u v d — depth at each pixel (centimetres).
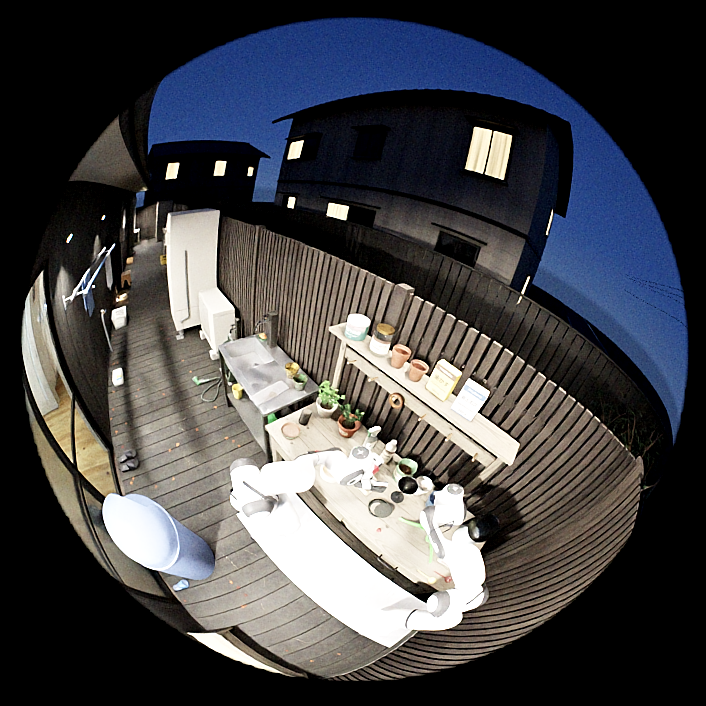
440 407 101.9
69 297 86.9
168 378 246.6
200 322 335.6
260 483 65.2
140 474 140.9
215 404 240.8
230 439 212.1
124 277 389.3
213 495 159.4
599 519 45.8
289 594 106.1
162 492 139.2
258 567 119.7
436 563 88.3
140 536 47.9
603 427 60.1
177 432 195.6
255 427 209.3
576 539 52.6
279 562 87.8
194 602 65.5
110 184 160.7
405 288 117.2
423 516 75.4
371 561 125.8
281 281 199.6
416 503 120.9
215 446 200.0
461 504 75.6
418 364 115.7
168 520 74.6
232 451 202.2
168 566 54.3
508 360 91.8
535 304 206.7
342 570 91.2
